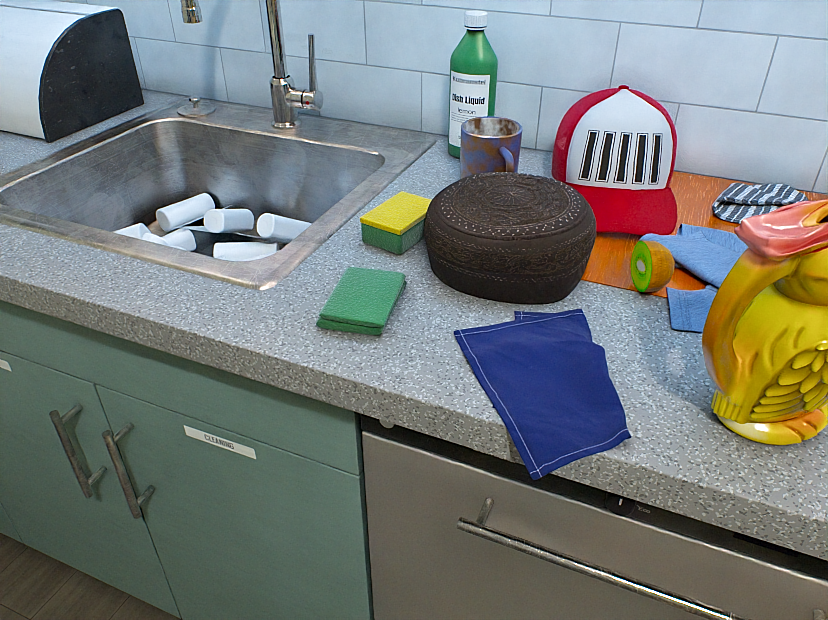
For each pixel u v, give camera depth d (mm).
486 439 576
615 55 942
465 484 674
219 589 1070
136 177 1162
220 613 1121
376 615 895
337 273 757
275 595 999
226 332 665
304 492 814
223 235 1183
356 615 929
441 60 1048
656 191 853
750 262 456
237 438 810
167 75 1285
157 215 1178
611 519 616
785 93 882
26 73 1069
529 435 549
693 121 947
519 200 715
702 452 533
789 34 846
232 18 1160
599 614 699
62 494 1123
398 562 803
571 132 862
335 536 839
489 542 709
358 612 922
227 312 694
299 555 903
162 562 1105
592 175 847
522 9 959
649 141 822
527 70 1003
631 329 669
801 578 562
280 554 924
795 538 498
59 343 860
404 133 1115
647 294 722
